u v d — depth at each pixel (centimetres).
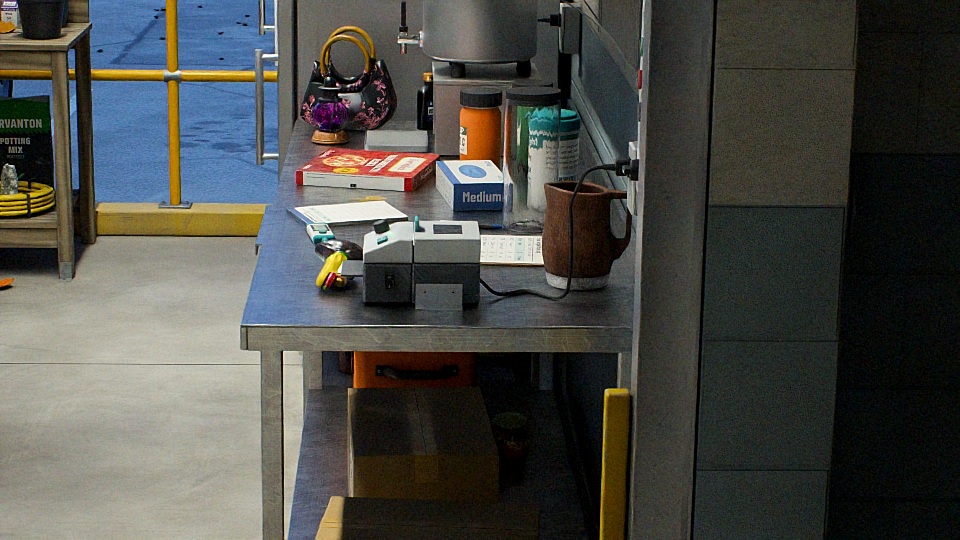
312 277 372.0
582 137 480.6
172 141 781.6
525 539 375.0
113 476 529.9
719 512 309.2
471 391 466.2
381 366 484.7
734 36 291.3
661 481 314.9
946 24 332.5
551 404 529.1
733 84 293.0
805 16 291.0
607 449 310.8
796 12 290.8
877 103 335.3
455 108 478.5
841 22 291.4
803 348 303.2
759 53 292.0
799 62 292.6
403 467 424.7
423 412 451.0
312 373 537.1
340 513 386.0
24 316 673.6
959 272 343.0
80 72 754.1
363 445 429.4
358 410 451.7
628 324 345.5
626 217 368.1
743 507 309.1
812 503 309.4
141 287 711.4
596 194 362.9
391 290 353.6
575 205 362.4
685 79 299.5
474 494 427.5
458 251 352.4
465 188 425.5
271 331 341.9
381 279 353.1
